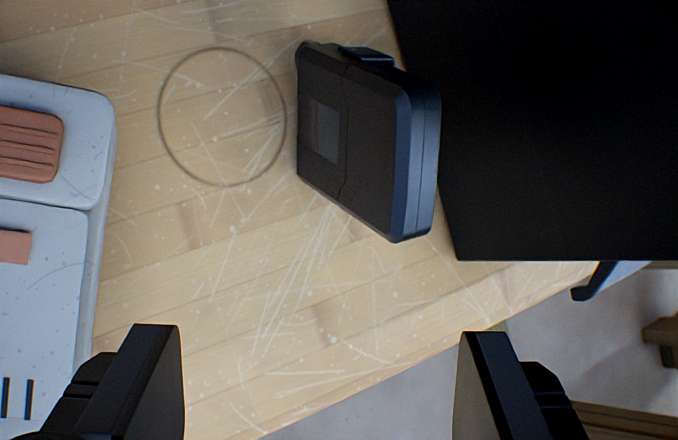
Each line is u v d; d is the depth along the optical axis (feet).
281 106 1.217
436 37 1.227
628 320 6.218
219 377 1.150
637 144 0.966
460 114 1.235
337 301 1.253
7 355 0.793
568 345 5.851
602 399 6.039
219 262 1.158
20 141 0.788
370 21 1.304
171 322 1.118
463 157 1.259
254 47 1.198
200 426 1.132
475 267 1.393
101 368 0.388
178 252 1.127
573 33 1.000
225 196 1.166
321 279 1.240
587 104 1.017
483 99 1.182
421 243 1.337
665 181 0.944
